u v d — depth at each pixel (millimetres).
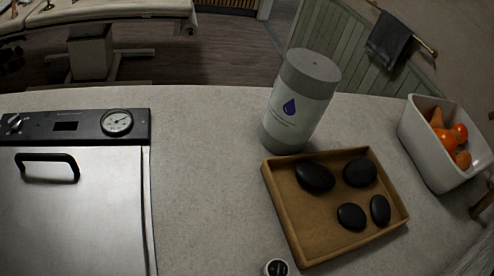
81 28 1427
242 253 349
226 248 350
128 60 2042
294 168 455
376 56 1317
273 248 364
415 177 541
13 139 344
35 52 1884
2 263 194
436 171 488
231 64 2299
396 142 620
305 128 443
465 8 705
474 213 472
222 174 439
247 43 2665
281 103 427
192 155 453
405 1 1078
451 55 858
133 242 305
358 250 382
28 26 1037
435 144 489
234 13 3164
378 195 446
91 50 1556
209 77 2091
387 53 1214
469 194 546
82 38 1463
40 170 327
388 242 400
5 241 221
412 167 565
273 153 498
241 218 389
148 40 2332
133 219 329
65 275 236
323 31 1886
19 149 336
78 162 363
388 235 411
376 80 1396
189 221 367
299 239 374
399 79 1215
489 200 423
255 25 3080
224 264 331
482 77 696
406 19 1103
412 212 461
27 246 236
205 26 2770
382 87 1352
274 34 3004
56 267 238
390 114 712
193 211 380
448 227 444
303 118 425
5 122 360
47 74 1583
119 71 1916
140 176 380
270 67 2411
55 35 2151
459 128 652
